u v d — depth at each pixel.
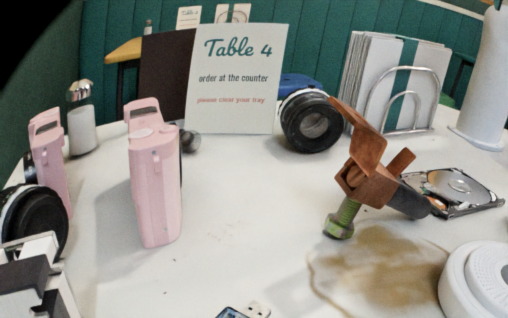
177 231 0.234
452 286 0.224
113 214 0.243
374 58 0.351
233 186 0.294
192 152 0.329
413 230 0.295
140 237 0.231
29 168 0.189
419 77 0.413
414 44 0.368
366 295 0.232
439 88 0.440
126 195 0.262
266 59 0.336
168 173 0.199
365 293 0.233
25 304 0.098
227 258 0.233
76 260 0.202
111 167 0.291
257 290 0.219
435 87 0.444
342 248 0.262
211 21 1.408
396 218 0.303
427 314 0.232
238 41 0.317
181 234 0.241
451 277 0.228
